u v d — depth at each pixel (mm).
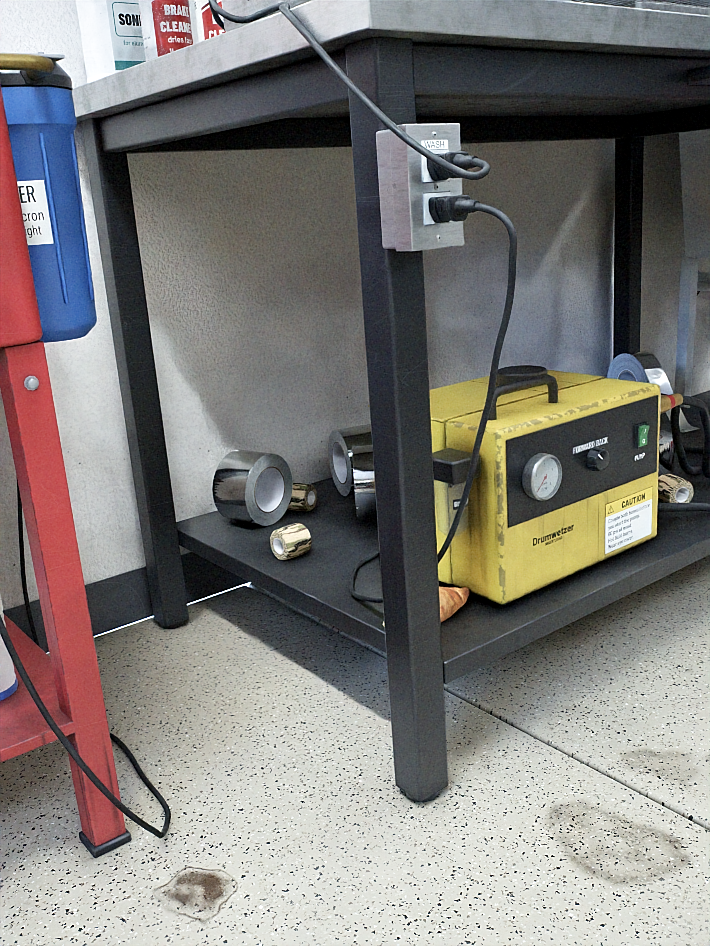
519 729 1278
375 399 997
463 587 1241
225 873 1033
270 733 1301
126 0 1310
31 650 1202
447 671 1098
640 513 1350
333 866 1032
